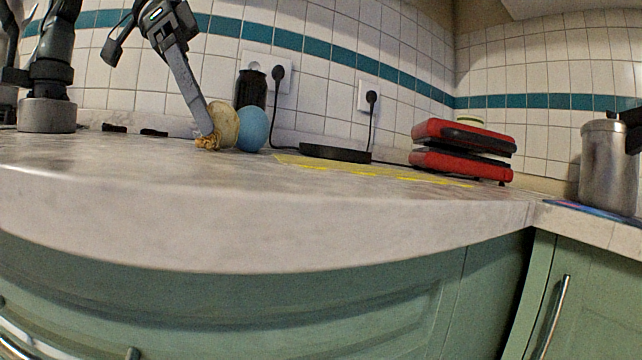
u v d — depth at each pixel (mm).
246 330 145
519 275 344
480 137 481
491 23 800
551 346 196
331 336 168
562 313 193
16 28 116
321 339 165
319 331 166
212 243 89
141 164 111
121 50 227
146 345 113
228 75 634
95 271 96
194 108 244
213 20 596
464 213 154
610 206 238
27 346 58
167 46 221
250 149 356
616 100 293
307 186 127
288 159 294
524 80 669
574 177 475
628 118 178
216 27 602
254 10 640
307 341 160
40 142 114
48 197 55
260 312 143
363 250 119
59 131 235
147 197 77
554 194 557
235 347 139
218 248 90
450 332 240
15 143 81
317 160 364
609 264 130
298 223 103
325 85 754
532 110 643
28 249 69
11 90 211
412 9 874
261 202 96
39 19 311
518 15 634
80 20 407
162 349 118
